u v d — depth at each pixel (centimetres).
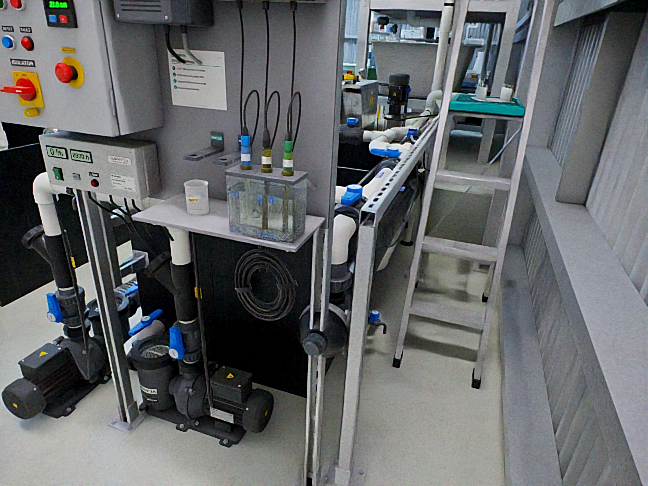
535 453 138.8
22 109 98.1
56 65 86.8
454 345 219.9
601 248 125.8
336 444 162.1
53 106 94.8
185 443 159.4
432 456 159.3
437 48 380.5
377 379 194.8
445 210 321.2
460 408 181.4
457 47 178.0
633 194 117.8
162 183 114.5
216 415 157.4
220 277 172.3
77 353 173.2
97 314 182.6
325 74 89.5
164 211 101.0
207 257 170.5
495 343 223.0
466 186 320.8
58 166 113.0
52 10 84.6
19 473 145.6
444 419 175.6
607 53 141.6
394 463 155.9
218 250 167.3
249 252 109.1
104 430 163.0
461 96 201.2
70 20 84.1
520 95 254.6
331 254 110.9
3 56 94.1
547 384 166.5
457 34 177.4
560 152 226.5
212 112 101.5
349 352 123.7
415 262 193.7
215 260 169.7
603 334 86.7
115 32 88.3
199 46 96.3
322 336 117.8
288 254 157.1
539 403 158.8
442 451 161.5
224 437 160.2
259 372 185.7
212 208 104.3
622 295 101.4
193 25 87.9
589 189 159.9
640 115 123.6
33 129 279.4
